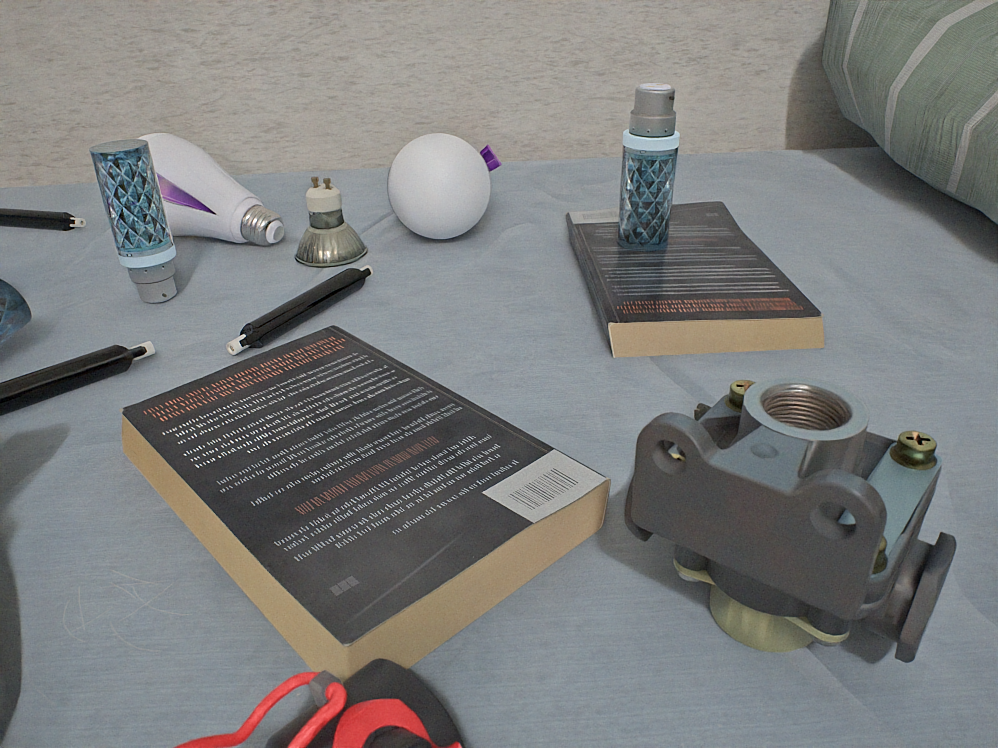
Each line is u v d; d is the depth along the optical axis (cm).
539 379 37.1
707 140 79.4
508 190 64.9
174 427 30.7
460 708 21.4
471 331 41.9
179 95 74.5
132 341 42.2
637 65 75.4
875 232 53.5
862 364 37.4
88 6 70.1
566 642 23.3
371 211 61.1
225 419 31.1
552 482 26.7
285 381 33.6
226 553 26.0
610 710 21.1
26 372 39.5
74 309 46.3
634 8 72.8
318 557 23.9
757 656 22.5
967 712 20.6
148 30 71.4
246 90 74.6
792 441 18.9
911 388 35.3
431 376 37.7
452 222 51.6
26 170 77.2
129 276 46.0
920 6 54.5
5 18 70.2
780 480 17.6
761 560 18.5
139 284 45.9
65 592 25.7
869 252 50.2
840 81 65.6
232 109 75.4
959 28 52.4
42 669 22.9
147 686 22.3
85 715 21.5
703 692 21.5
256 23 71.7
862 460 20.4
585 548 26.8
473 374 37.8
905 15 55.4
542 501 25.7
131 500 29.9
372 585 22.5
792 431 19.2
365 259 51.9
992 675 21.6
